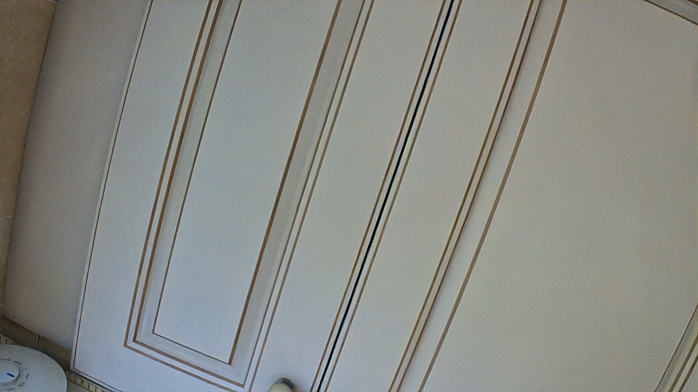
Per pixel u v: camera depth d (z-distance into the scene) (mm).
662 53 465
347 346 552
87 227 621
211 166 542
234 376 588
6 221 625
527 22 481
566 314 517
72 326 647
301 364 562
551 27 481
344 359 554
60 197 620
